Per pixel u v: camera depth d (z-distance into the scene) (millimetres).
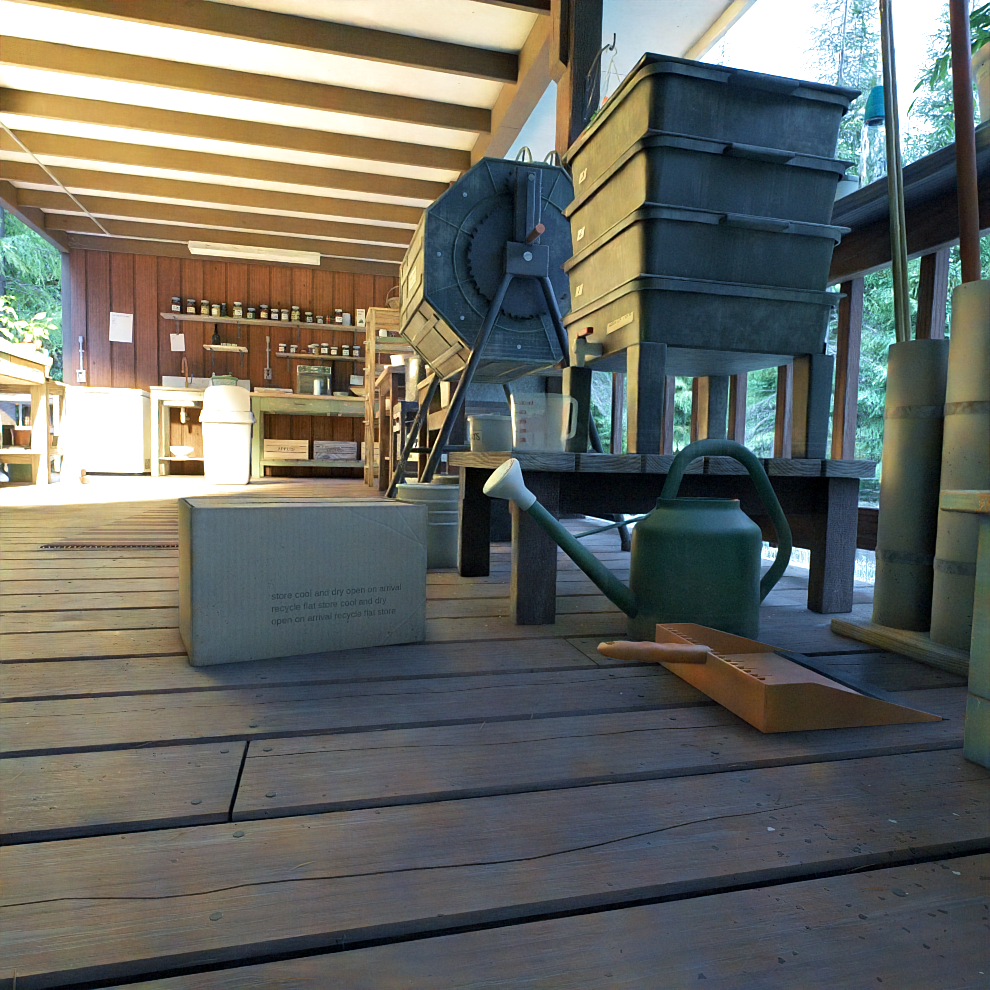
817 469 1168
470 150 4891
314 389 7140
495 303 1850
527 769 581
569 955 364
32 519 2510
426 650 928
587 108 2902
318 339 7686
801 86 1171
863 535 1456
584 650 948
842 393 1571
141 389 7279
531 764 591
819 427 1243
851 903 412
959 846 481
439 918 391
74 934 370
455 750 615
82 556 1668
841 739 660
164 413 7281
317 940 373
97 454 6611
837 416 1586
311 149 4632
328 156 5045
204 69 3892
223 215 6198
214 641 841
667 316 1157
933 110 19234
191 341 7365
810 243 1210
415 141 4770
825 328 1236
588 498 1131
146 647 911
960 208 947
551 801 526
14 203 5753
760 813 515
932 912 405
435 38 3591
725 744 642
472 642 987
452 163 4869
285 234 6868
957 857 478
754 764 607
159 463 6961
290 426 7688
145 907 393
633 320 1178
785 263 1206
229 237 6781
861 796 546
